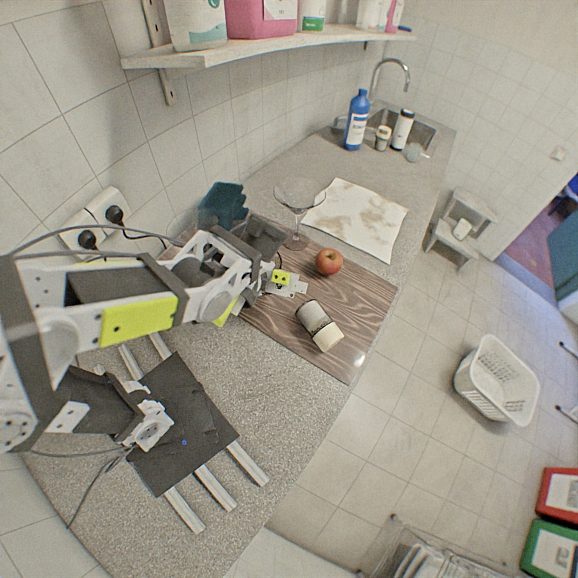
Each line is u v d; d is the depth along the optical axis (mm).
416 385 1401
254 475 416
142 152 488
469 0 725
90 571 275
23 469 360
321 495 1101
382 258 689
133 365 504
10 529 233
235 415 490
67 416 168
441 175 952
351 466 1180
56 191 356
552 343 1536
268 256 350
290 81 754
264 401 507
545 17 597
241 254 312
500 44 802
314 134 1037
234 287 298
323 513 1051
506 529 917
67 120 301
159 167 558
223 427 453
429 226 2060
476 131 1266
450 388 1387
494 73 932
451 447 1207
